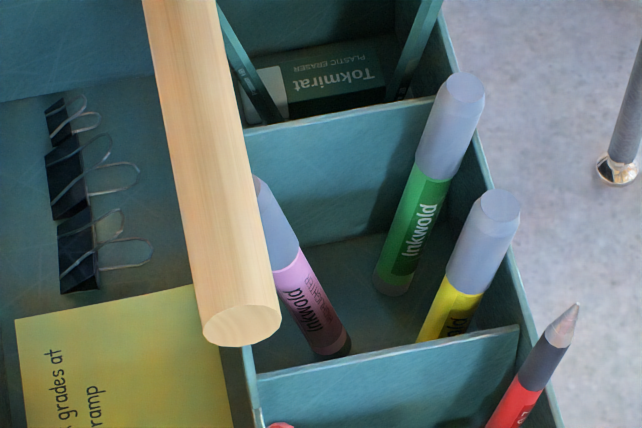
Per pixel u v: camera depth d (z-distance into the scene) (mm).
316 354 609
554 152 967
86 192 637
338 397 543
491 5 1020
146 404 597
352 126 575
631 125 919
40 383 602
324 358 609
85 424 594
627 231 939
